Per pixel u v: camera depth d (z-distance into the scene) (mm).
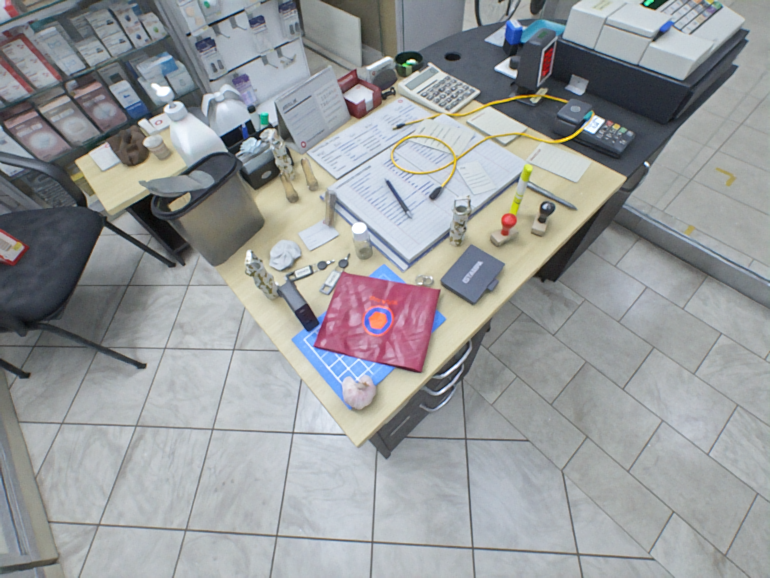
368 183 835
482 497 1147
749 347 1328
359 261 744
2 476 1177
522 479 1164
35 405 1417
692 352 1334
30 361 1521
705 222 1633
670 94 844
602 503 1114
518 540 1082
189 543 1140
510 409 1280
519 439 1228
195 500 1202
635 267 1539
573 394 1289
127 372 1461
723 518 1073
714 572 1012
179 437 1312
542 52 867
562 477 1159
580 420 1243
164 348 1507
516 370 1350
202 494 1210
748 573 1004
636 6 865
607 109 940
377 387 607
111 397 1411
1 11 1239
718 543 1044
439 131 913
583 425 1234
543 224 734
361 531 1123
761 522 1061
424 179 828
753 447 1162
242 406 1355
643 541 1059
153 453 1290
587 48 921
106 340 1546
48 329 1151
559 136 899
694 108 917
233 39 1878
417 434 1260
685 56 789
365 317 668
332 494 1182
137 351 1507
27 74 1427
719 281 1476
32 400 1429
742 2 2618
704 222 1633
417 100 1004
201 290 1645
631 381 1297
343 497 1176
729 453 1158
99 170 1412
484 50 1135
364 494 1176
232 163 675
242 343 1491
